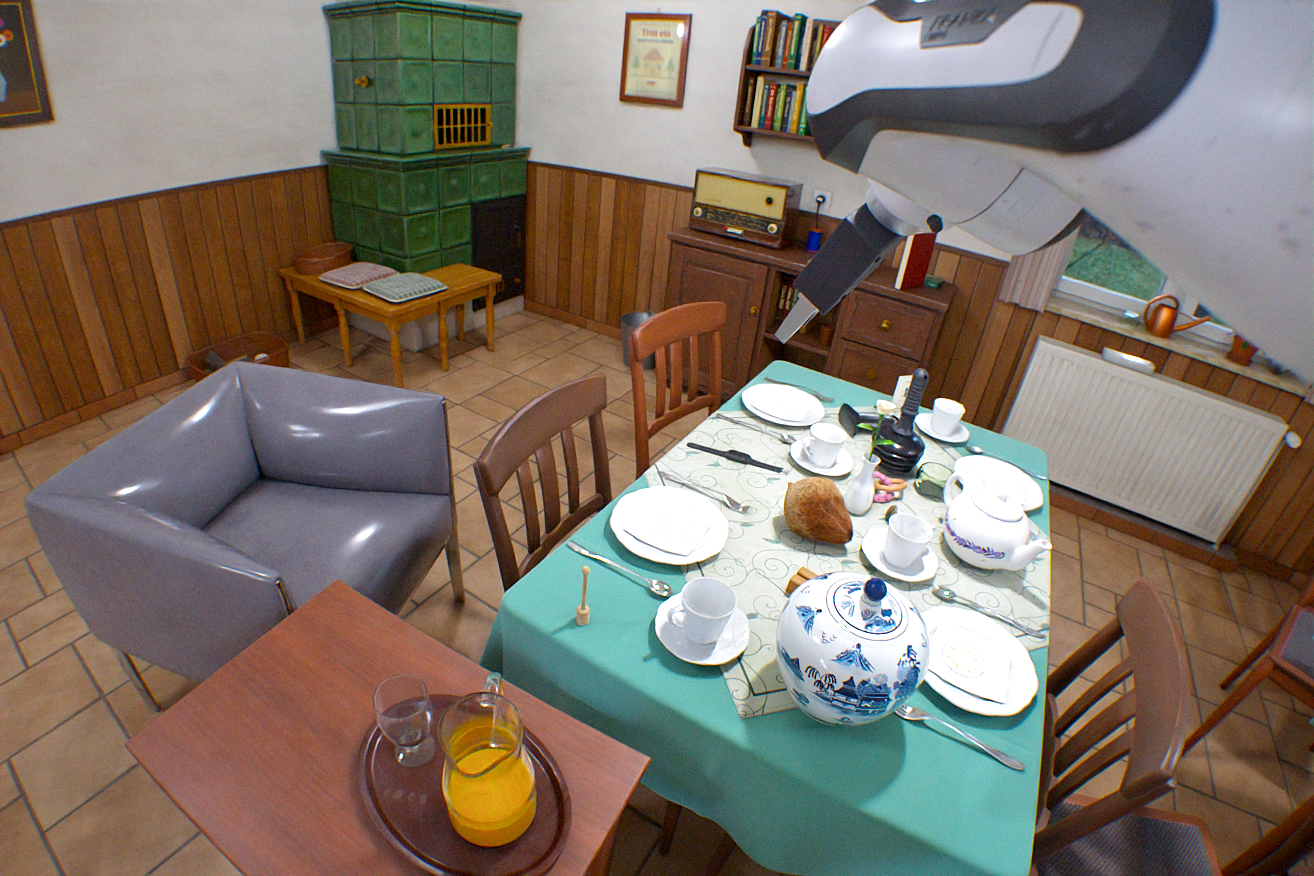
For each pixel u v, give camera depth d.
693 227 2.870
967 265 2.510
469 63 3.026
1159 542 2.341
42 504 0.991
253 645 0.832
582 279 3.711
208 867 1.084
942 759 0.719
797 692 0.728
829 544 1.085
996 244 0.331
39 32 1.796
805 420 1.453
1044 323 2.419
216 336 2.952
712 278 2.791
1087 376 2.288
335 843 0.613
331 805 0.651
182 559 0.945
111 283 2.402
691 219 2.859
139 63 2.162
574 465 1.266
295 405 1.468
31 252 2.066
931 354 2.511
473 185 3.269
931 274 2.614
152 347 2.670
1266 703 1.610
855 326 2.519
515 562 1.094
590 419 1.306
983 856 0.606
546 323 3.885
